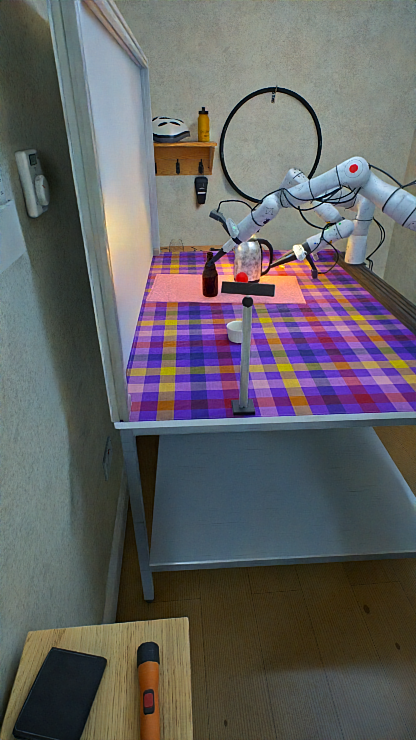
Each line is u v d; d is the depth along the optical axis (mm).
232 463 1844
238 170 2798
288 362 1374
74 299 1182
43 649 668
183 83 2528
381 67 2574
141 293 1827
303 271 2210
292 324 1632
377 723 1231
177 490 1709
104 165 1081
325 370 1329
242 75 2533
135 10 2338
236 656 1386
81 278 1280
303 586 1595
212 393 1218
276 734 1210
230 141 2707
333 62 2540
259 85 2567
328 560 1472
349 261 2172
